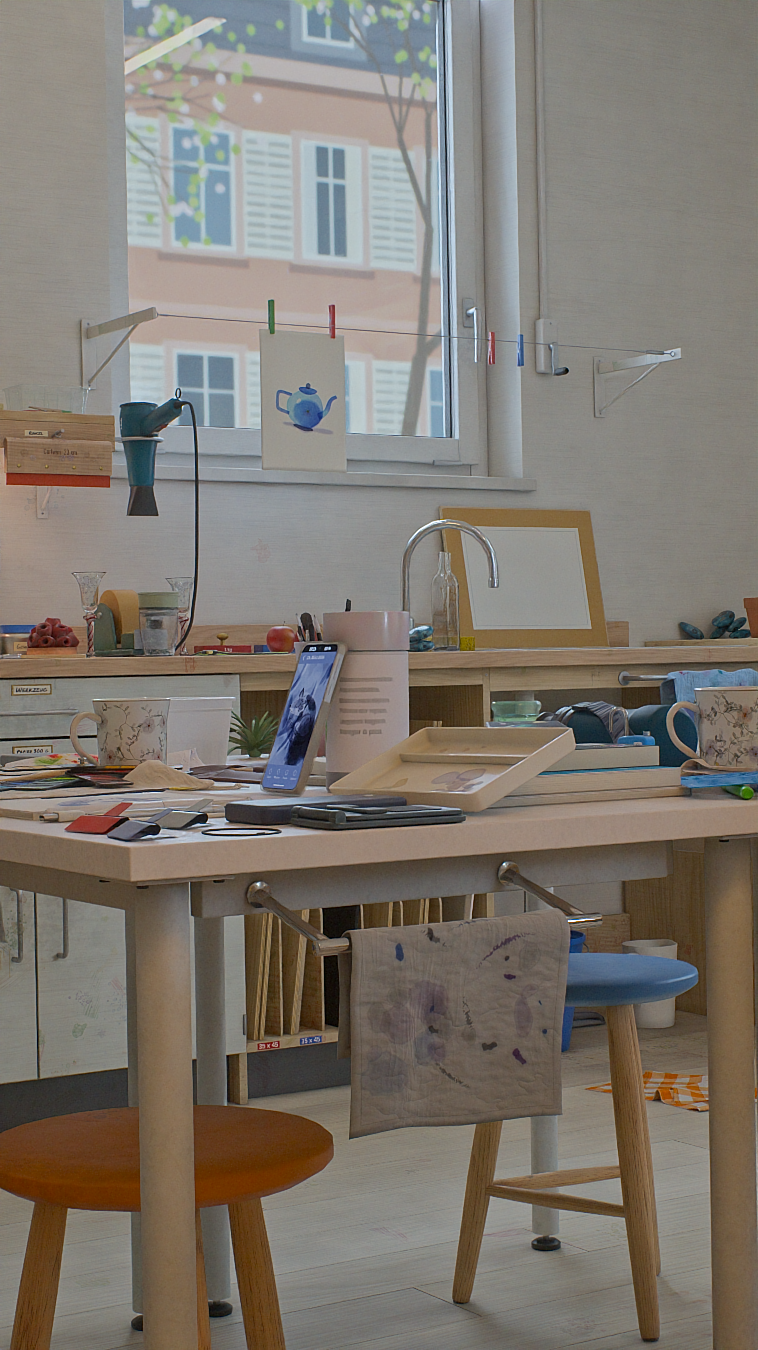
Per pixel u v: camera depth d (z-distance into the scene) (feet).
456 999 5.426
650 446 18.369
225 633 16.069
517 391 17.691
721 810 6.069
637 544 18.287
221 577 16.173
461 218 17.815
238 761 9.305
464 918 15.243
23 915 13.303
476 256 17.988
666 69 18.491
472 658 15.058
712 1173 6.279
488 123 17.961
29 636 13.945
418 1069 5.370
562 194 17.891
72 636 13.965
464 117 17.838
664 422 18.452
